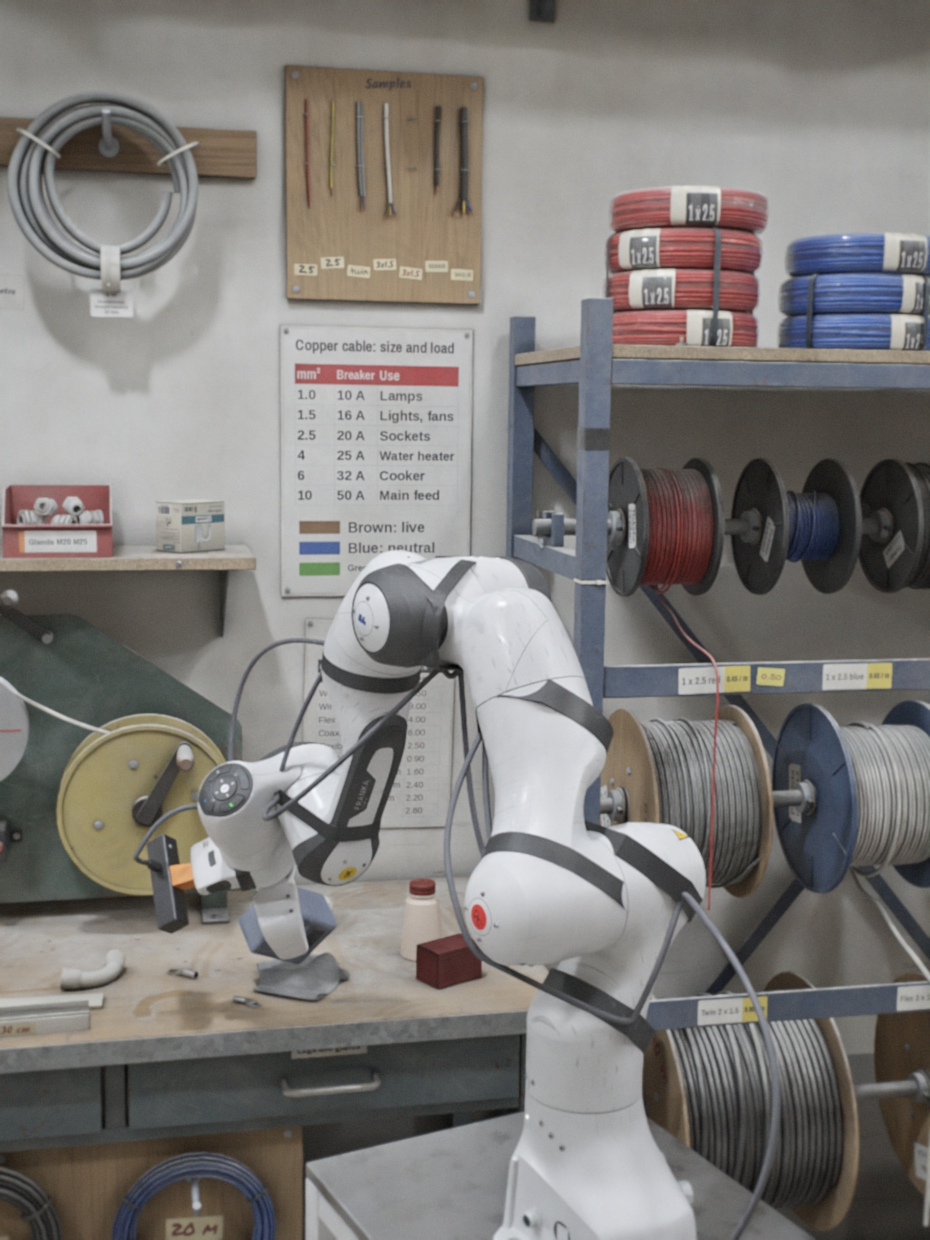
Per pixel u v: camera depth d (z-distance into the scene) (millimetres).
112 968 2074
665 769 2240
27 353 2313
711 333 2132
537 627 1441
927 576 2329
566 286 2472
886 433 2622
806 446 2595
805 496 2313
